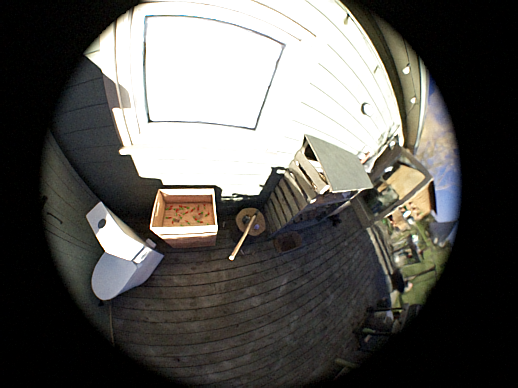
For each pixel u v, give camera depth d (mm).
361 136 1019
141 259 600
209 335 602
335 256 1563
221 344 560
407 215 2074
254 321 798
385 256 1780
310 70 465
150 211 1112
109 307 357
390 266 1577
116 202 836
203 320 697
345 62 421
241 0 167
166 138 611
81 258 310
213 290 941
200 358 400
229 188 1165
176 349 398
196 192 984
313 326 786
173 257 1031
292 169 1069
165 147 605
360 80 512
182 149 640
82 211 427
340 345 541
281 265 1316
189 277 955
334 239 1806
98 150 438
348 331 677
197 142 706
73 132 253
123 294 542
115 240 368
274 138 814
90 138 356
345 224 2161
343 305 982
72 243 272
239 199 1369
